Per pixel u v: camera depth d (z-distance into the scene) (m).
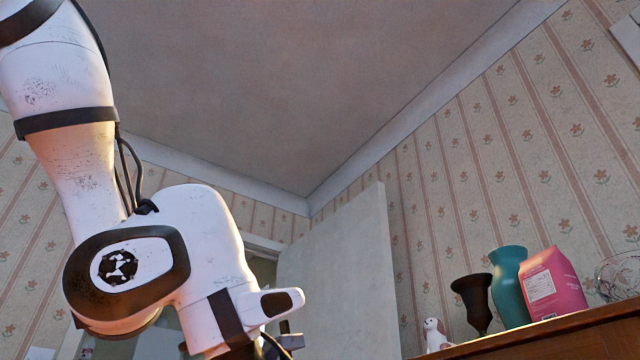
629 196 0.963
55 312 1.530
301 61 1.651
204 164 2.200
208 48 1.614
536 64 1.354
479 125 1.488
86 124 0.440
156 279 0.363
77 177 0.475
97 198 0.487
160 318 3.832
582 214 1.045
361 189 2.069
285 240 2.301
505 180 1.297
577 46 1.238
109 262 0.358
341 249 1.696
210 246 0.408
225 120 1.936
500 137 1.379
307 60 1.646
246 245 2.160
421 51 1.596
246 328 0.389
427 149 1.708
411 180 1.729
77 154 0.458
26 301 1.500
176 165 2.152
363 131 1.968
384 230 1.518
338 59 1.638
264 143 2.060
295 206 2.455
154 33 1.567
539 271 0.797
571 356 0.656
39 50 0.414
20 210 1.647
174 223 0.409
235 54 1.633
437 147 1.655
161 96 1.826
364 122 1.919
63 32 0.436
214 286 0.395
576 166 1.105
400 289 1.547
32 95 0.405
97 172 0.486
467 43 1.561
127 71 1.718
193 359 3.571
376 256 1.478
